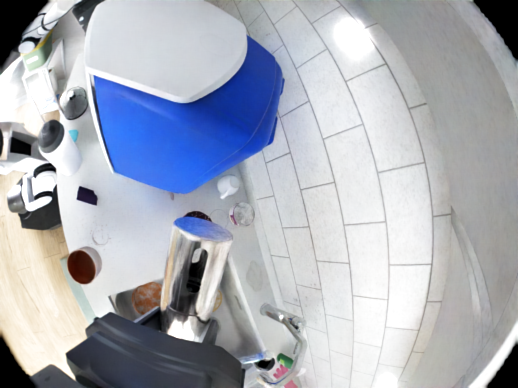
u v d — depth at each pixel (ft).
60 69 1.372
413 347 0.783
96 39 0.229
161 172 0.996
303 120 1.287
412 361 0.754
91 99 0.379
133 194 1.291
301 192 1.476
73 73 0.776
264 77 0.759
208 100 0.546
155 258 1.341
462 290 0.296
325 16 0.803
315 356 1.768
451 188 0.562
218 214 1.799
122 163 0.930
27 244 1.387
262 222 1.956
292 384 2.027
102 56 0.265
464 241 0.363
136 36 0.329
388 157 0.892
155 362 0.196
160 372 0.175
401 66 0.626
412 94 0.651
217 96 0.571
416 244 0.832
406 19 0.196
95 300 0.900
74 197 0.927
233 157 0.753
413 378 0.555
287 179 1.559
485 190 0.175
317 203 1.380
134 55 0.338
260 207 1.927
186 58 0.459
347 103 0.990
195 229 0.391
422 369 0.441
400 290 0.933
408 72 0.611
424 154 0.710
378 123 0.880
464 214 0.368
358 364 1.246
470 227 0.299
